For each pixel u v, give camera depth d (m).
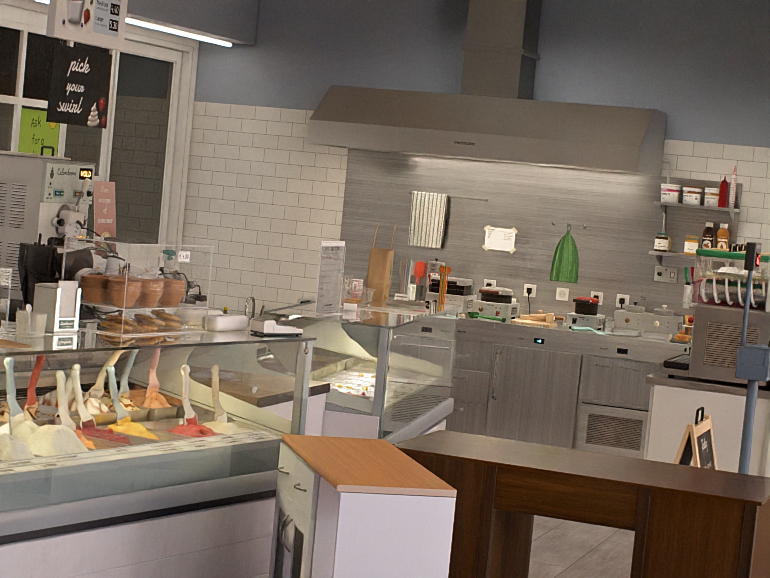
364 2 12.364
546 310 11.966
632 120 11.188
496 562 6.516
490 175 12.076
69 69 9.099
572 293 11.901
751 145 11.470
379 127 11.523
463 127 11.371
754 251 7.989
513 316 11.688
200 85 12.817
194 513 5.755
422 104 11.662
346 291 12.449
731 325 8.630
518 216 12.016
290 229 12.605
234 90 12.725
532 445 6.886
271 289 12.668
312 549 5.963
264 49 12.635
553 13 11.900
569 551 8.703
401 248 12.312
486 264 12.103
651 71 11.682
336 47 12.445
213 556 5.870
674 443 8.735
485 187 12.090
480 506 6.417
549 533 9.117
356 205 12.418
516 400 11.330
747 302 8.094
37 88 10.872
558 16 11.889
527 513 6.353
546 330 11.258
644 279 11.730
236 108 12.723
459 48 12.135
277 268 12.648
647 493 6.180
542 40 11.932
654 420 8.767
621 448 11.132
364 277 12.412
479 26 11.666
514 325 11.329
